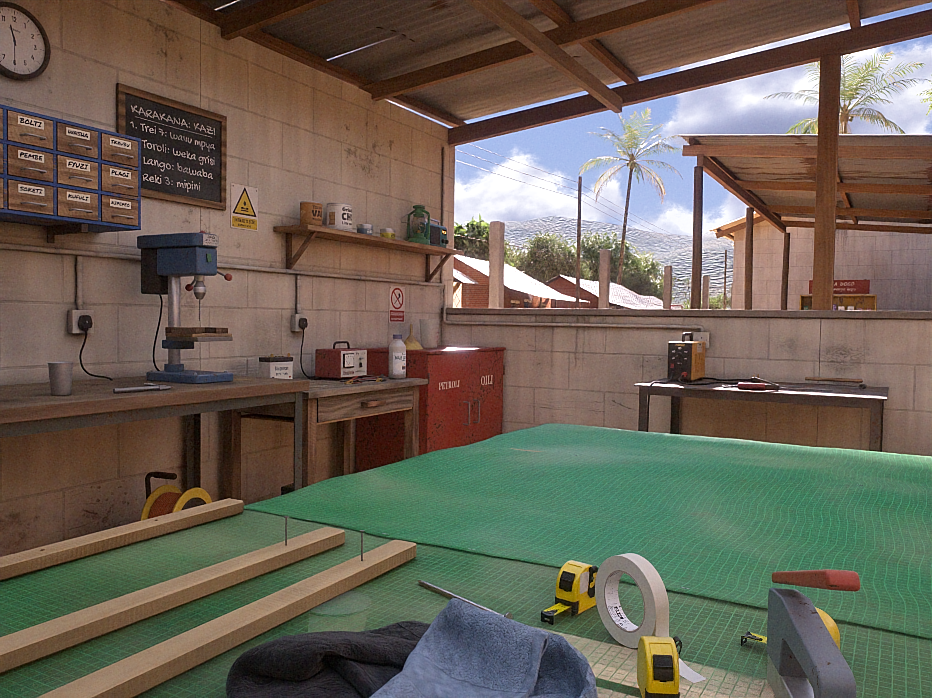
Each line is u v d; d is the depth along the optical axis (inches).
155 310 125.54
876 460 72.90
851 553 44.20
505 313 194.08
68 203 101.73
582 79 156.15
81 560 39.11
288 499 53.05
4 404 82.45
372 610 33.13
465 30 155.77
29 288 107.28
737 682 27.04
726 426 169.06
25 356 107.10
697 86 172.05
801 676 25.08
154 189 124.22
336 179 164.40
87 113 114.02
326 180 161.57
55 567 37.99
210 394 102.63
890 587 37.89
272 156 147.58
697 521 50.95
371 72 171.88
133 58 120.47
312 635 24.66
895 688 26.80
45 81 108.31
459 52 166.78
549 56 141.62
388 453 168.30
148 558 39.61
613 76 190.10
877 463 71.64
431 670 24.07
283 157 150.20
